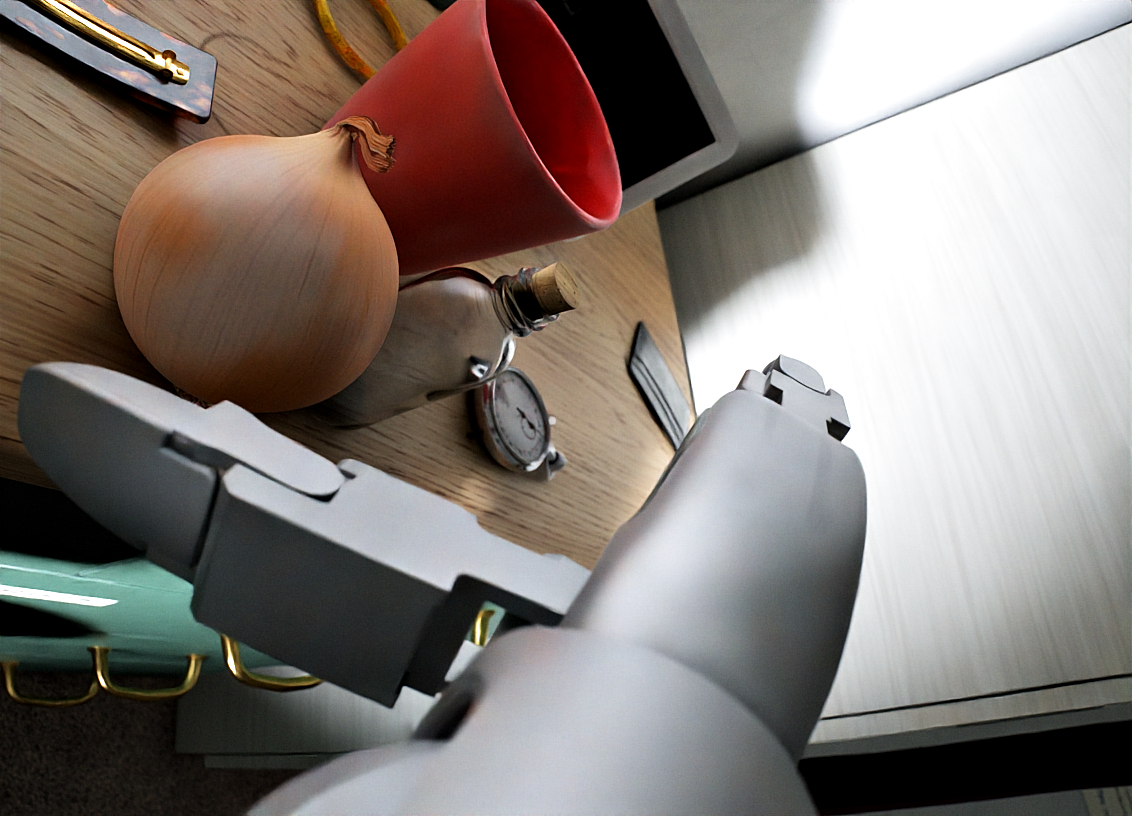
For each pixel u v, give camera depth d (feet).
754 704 0.272
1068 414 1.749
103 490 0.350
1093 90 1.954
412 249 0.928
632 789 0.189
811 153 2.406
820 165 2.373
